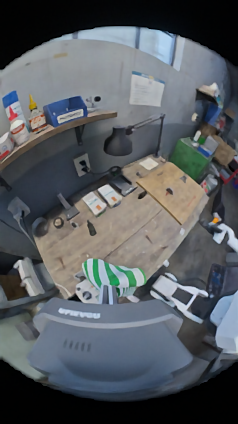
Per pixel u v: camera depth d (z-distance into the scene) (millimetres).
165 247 509
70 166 478
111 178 600
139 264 470
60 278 411
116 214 581
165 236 536
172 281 578
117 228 546
